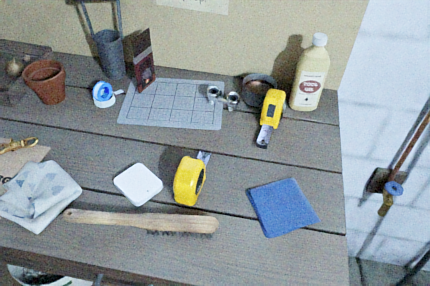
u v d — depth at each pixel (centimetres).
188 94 90.7
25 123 82.7
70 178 70.1
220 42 89.8
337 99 91.4
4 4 93.7
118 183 70.0
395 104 95.7
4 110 85.3
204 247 63.2
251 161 76.8
